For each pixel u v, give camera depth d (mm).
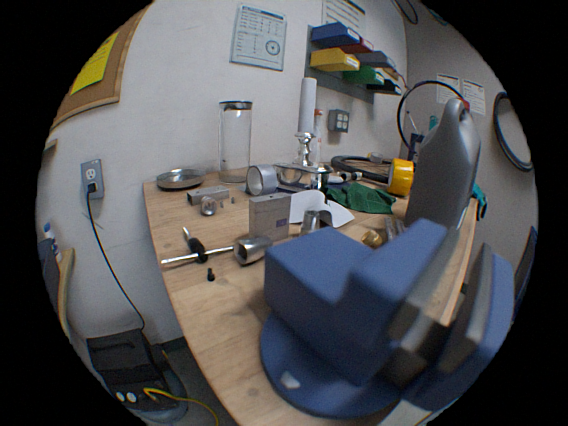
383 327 71
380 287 72
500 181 956
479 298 55
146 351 502
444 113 249
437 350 85
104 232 528
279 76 735
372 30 928
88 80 290
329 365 124
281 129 844
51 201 338
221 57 568
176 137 598
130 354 459
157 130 548
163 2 293
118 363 399
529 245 687
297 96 825
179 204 427
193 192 437
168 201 439
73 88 243
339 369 115
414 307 59
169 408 403
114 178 506
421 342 95
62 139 313
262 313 193
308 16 666
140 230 620
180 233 318
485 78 734
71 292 446
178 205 422
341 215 401
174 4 337
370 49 708
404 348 94
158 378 506
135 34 328
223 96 640
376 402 94
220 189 465
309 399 103
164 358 546
